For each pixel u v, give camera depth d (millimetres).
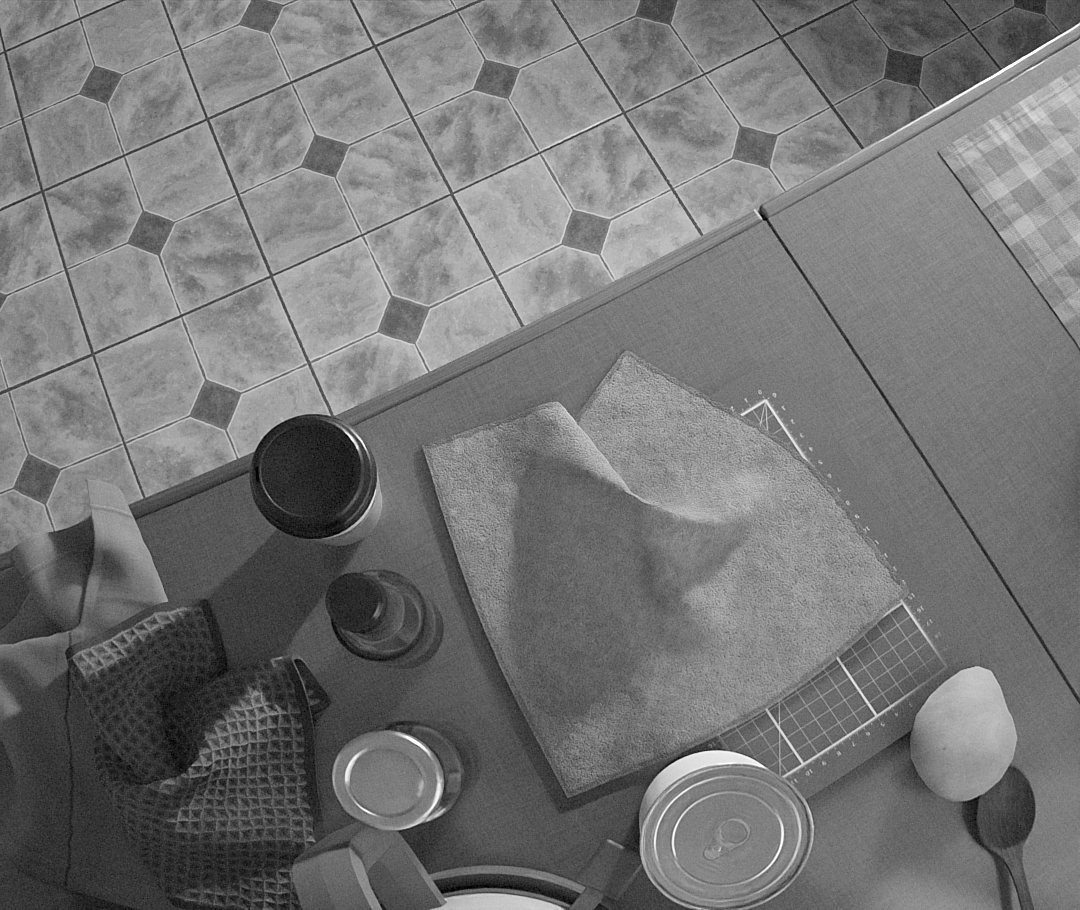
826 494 620
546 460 632
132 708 515
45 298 1633
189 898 470
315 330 1608
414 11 1923
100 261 1669
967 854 486
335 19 1917
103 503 604
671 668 565
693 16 1905
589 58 1863
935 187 737
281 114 1815
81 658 536
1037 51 795
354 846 371
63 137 1795
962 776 480
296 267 1664
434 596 597
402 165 1759
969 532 604
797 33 1880
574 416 659
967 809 503
